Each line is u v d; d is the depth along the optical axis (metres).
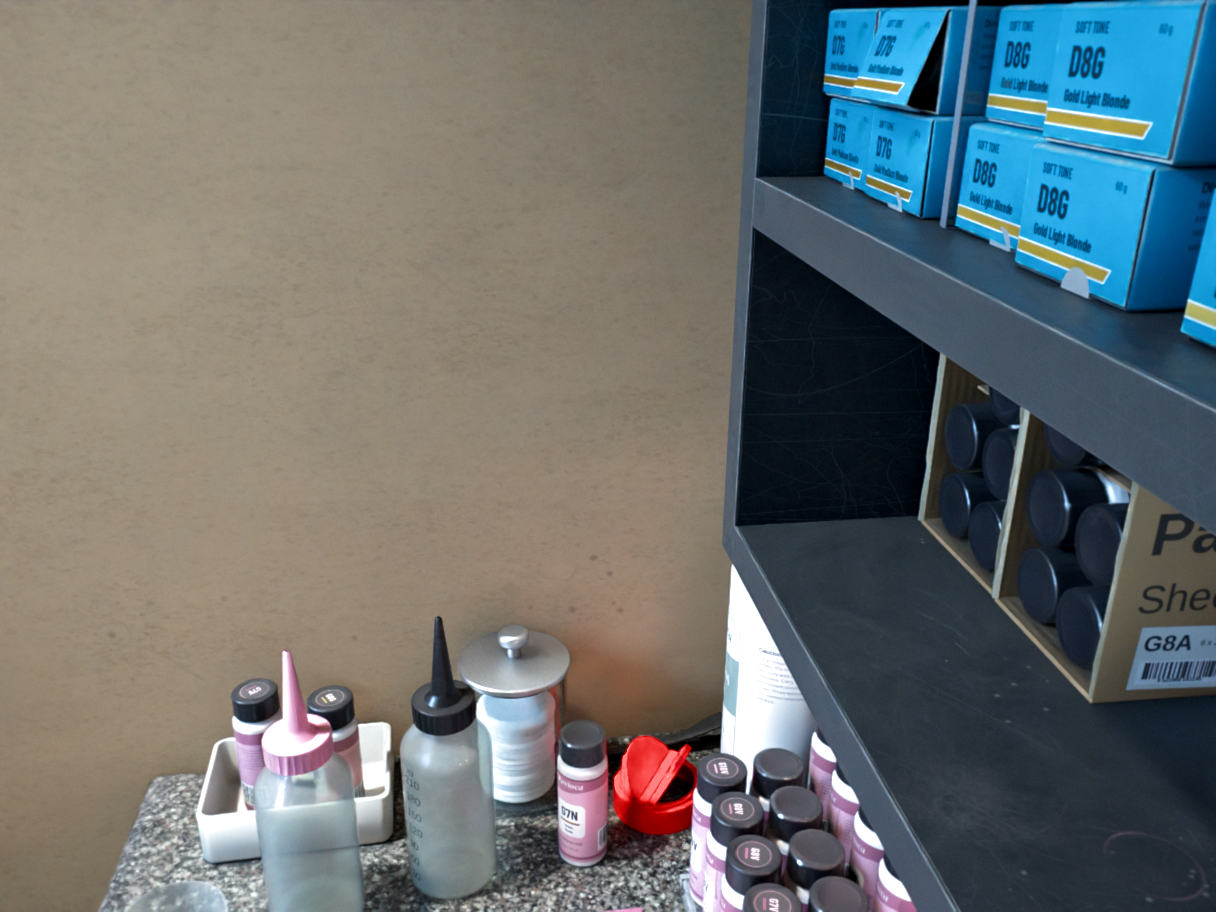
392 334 0.691
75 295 0.654
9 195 0.627
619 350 0.717
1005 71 0.314
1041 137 0.291
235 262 0.659
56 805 0.790
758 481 0.509
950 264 0.292
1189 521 0.359
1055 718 0.376
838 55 0.422
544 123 0.654
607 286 0.699
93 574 0.725
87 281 0.651
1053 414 0.233
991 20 0.338
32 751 0.770
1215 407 0.185
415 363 0.700
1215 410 0.184
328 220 0.657
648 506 0.766
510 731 0.735
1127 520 0.356
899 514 0.527
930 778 0.346
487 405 0.718
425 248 0.672
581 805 0.689
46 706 0.758
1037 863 0.312
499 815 0.756
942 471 0.509
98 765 0.783
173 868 0.709
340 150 0.643
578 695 0.820
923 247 0.314
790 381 0.491
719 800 0.610
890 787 0.341
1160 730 0.371
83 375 0.673
